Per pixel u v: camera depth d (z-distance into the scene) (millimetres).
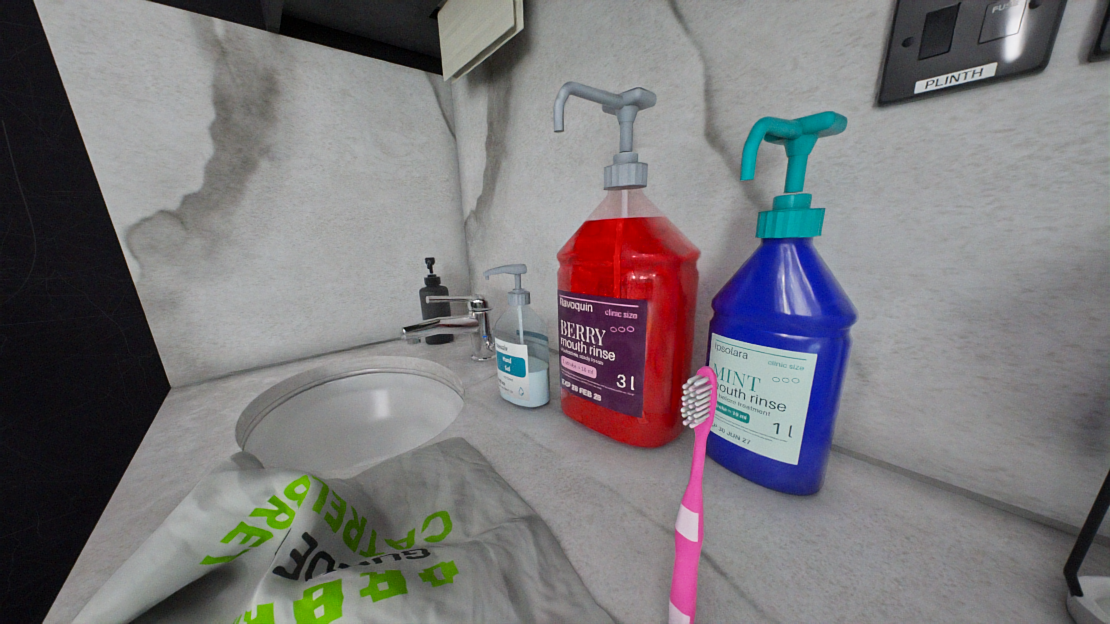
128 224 560
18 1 470
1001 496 294
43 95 495
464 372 637
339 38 692
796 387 290
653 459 375
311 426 673
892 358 330
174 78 562
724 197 415
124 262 570
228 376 666
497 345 500
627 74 479
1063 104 238
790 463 308
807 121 264
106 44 515
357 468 381
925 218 296
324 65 678
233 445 435
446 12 614
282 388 635
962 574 242
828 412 290
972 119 268
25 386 531
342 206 739
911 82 282
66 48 495
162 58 551
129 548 291
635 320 350
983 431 295
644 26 448
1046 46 234
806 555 260
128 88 535
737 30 372
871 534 275
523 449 402
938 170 286
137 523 317
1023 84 248
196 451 425
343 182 733
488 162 776
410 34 692
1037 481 278
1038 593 227
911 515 291
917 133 290
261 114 634
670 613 204
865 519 289
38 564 572
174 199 586
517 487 342
